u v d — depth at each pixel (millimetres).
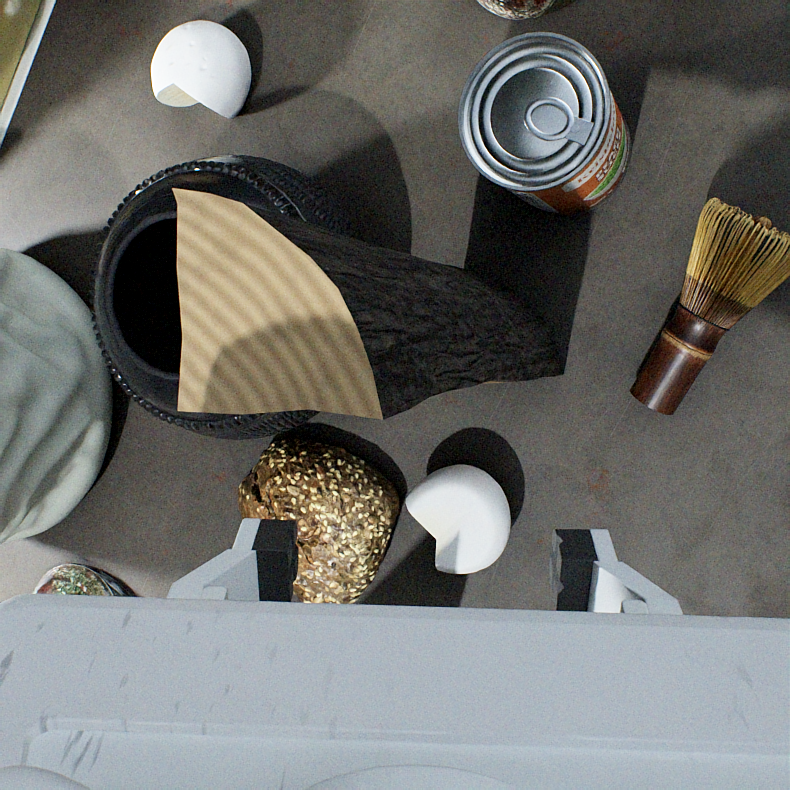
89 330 630
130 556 668
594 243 537
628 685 176
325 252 272
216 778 158
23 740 161
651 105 519
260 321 258
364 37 573
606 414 543
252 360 260
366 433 597
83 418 616
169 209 489
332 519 567
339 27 578
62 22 647
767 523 518
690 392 526
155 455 653
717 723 168
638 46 519
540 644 186
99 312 519
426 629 190
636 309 532
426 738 165
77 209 657
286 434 616
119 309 573
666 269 524
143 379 509
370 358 249
